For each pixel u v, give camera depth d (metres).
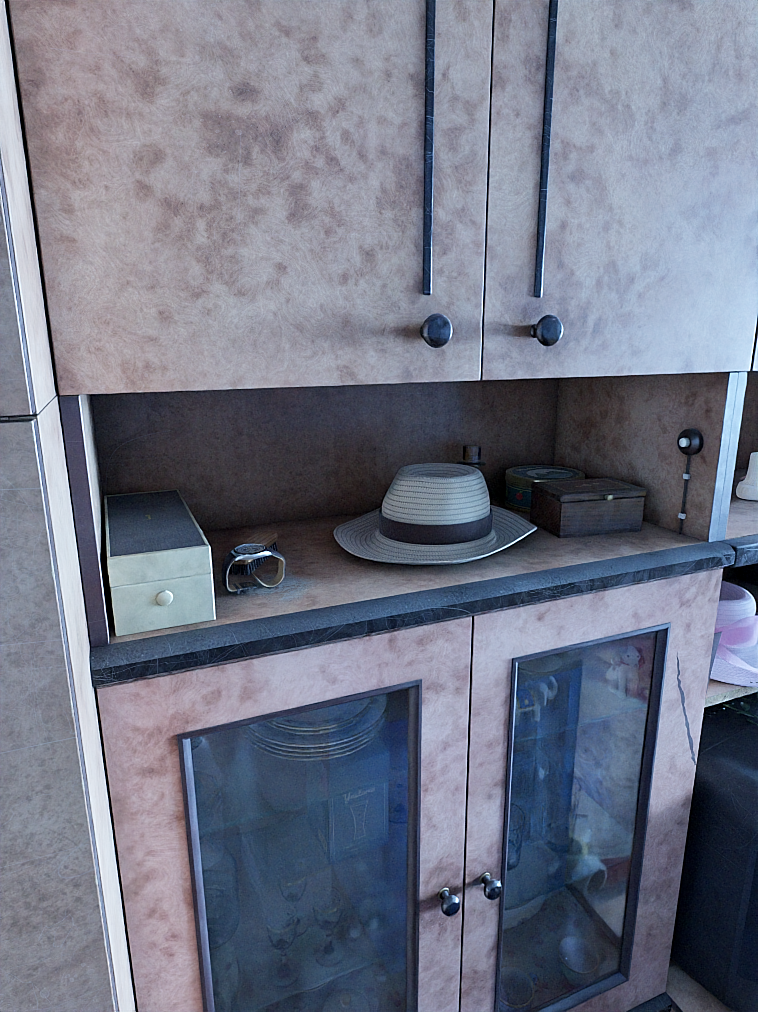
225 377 0.626
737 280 0.854
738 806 1.072
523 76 0.674
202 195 0.582
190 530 0.757
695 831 1.144
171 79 0.552
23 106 0.517
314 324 0.648
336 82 0.604
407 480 0.930
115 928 0.597
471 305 0.711
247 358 0.630
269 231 0.611
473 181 0.679
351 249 0.646
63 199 0.542
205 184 0.581
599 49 0.700
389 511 0.940
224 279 0.606
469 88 0.655
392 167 0.643
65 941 0.497
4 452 0.405
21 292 0.406
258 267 0.615
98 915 0.503
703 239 0.816
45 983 0.499
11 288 0.386
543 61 0.679
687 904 1.180
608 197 0.748
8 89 0.458
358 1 0.596
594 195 0.740
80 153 0.539
